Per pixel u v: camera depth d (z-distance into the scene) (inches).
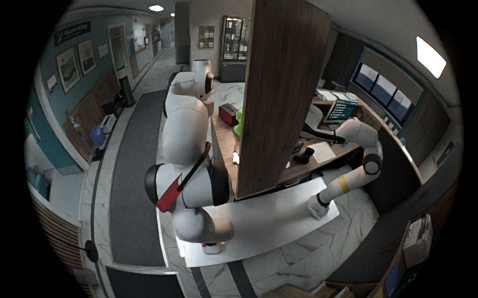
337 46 146.80
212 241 16.95
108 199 42.96
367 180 19.19
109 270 17.42
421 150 56.86
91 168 49.47
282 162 27.87
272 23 10.46
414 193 27.80
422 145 55.39
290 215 34.03
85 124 48.94
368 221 51.38
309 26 11.42
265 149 22.80
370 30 60.95
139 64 150.03
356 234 46.83
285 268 38.48
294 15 10.19
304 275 35.22
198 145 10.24
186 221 9.86
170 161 9.80
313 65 15.34
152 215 46.27
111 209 40.25
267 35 11.26
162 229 43.46
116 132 73.80
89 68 44.09
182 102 11.80
